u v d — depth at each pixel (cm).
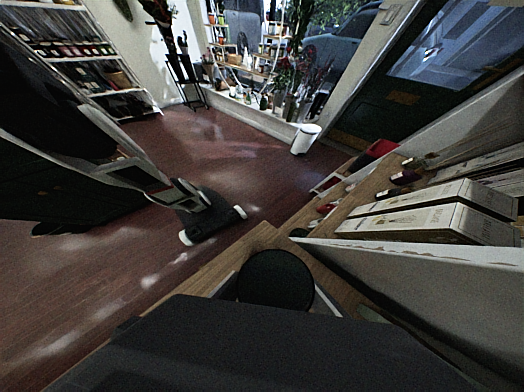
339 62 342.4
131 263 90.1
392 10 86.1
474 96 97.5
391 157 54.7
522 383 14.7
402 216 21.0
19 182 54.3
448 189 19.2
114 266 88.5
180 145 167.8
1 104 16.6
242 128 201.4
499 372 16.3
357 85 124.1
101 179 32.5
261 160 161.1
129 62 164.9
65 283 81.7
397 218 21.4
